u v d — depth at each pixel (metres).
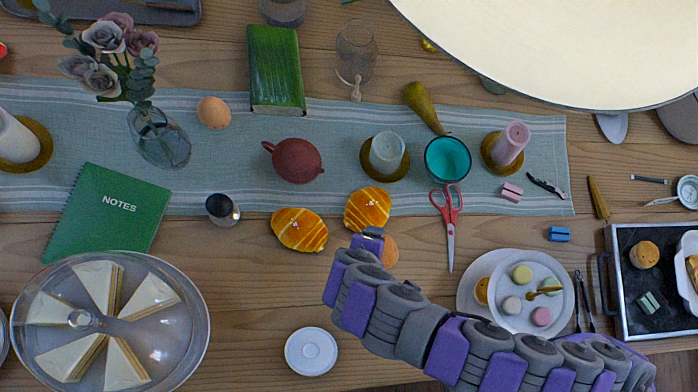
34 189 1.114
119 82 1.000
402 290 0.802
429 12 0.449
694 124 1.547
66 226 1.120
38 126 1.116
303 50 1.310
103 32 0.916
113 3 1.180
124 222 1.154
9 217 1.098
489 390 0.786
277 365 1.245
